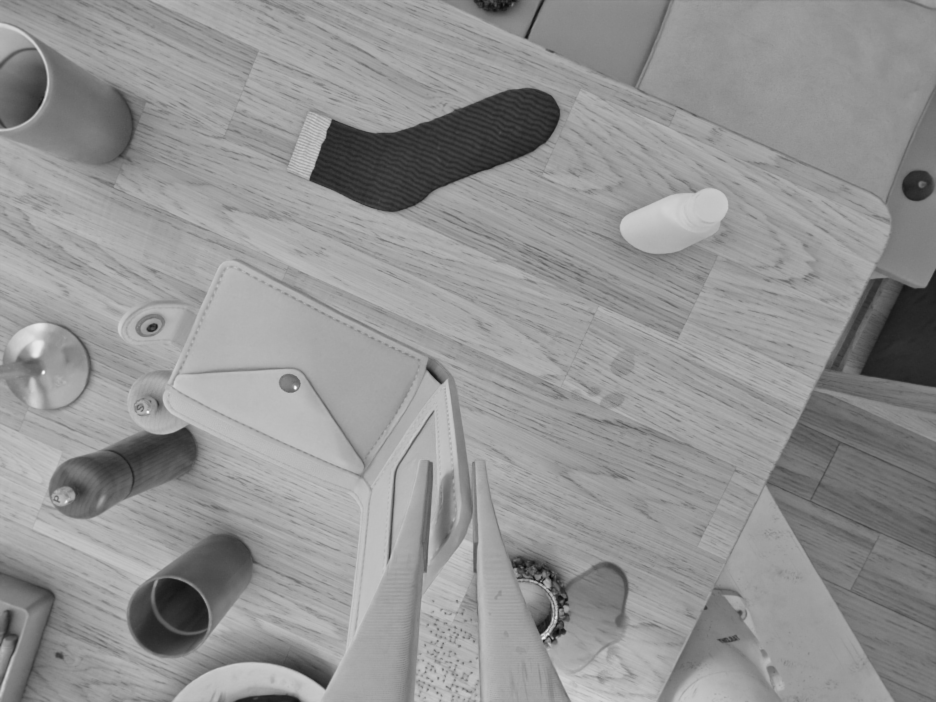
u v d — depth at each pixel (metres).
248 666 0.479
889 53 0.681
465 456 0.188
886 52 0.680
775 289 0.463
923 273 0.738
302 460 0.272
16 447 0.495
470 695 0.495
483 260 0.469
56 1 0.467
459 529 0.156
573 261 0.467
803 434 1.204
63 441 0.493
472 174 0.465
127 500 0.494
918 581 1.218
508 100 0.456
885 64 0.681
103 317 0.484
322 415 0.259
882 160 0.695
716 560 0.480
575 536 0.482
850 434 1.202
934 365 0.911
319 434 0.263
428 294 0.473
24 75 0.429
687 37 0.690
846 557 1.219
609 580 0.483
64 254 0.482
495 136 0.458
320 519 0.489
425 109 0.463
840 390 1.002
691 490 0.476
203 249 0.477
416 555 0.140
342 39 0.461
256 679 0.491
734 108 0.692
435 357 0.476
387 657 0.114
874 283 1.179
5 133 0.382
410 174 0.463
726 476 0.474
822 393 1.198
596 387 0.473
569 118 0.459
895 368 0.994
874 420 1.198
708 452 0.474
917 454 1.199
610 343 0.470
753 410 0.470
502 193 0.465
